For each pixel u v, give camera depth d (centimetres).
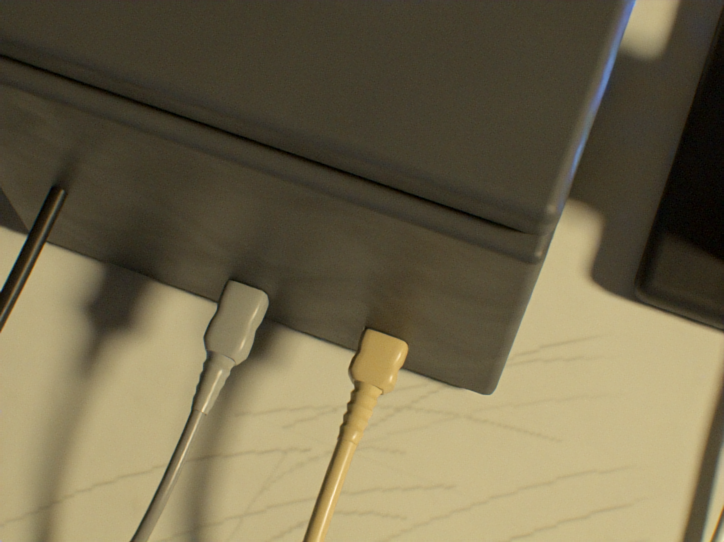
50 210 36.3
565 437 40.8
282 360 41.5
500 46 29.2
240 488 40.4
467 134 28.6
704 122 42.3
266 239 34.3
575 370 41.4
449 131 28.6
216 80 29.0
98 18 29.4
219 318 38.3
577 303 42.1
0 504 40.3
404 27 29.4
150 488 40.4
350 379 38.4
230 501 40.3
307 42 29.3
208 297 41.4
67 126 31.8
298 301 38.3
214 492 40.3
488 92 28.9
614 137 43.7
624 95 44.1
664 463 40.6
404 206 29.7
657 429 40.9
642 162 43.4
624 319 41.9
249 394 41.2
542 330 41.8
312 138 28.7
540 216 28.2
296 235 33.2
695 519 40.1
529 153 28.5
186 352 41.6
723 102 42.5
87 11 29.5
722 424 40.9
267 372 41.4
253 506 40.2
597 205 43.0
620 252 42.5
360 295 35.8
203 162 30.8
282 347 41.7
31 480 40.5
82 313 42.0
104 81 29.6
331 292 36.4
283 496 40.3
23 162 35.5
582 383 41.3
